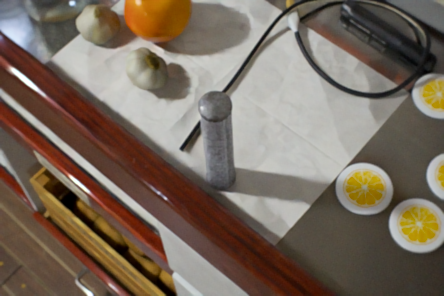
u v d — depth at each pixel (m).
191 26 0.839
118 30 0.827
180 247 0.806
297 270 0.646
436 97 0.772
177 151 0.757
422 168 0.737
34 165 1.481
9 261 1.663
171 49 0.824
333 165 0.742
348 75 0.797
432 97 0.773
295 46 0.820
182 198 0.685
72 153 1.133
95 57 0.822
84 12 0.817
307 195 0.726
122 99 0.792
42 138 1.115
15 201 1.741
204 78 0.802
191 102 0.787
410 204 0.712
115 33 0.824
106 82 0.804
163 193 0.690
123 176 0.729
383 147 0.751
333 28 0.831
